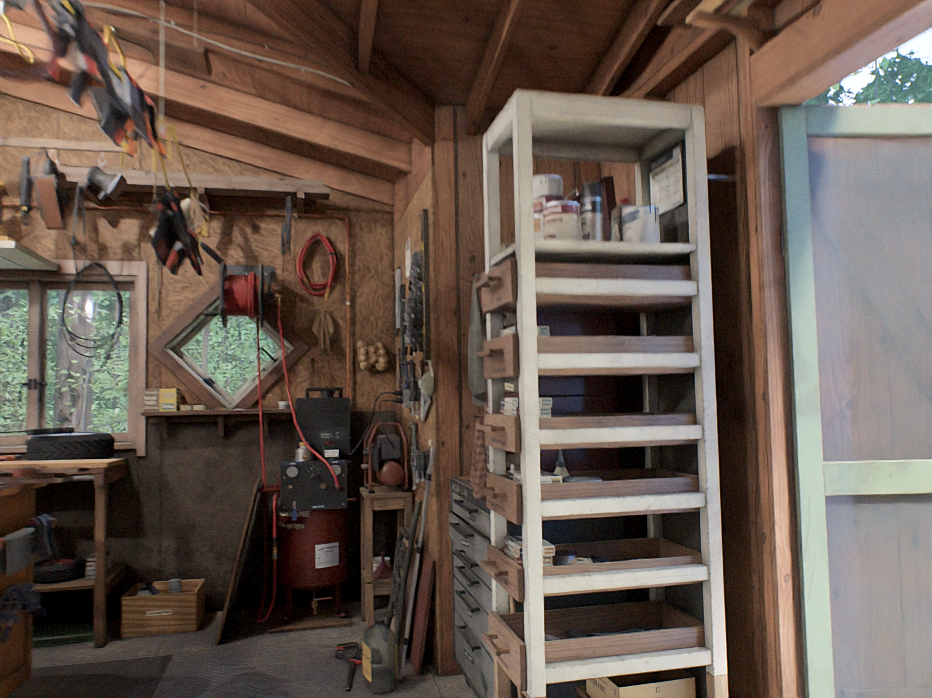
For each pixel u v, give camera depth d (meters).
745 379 2.186
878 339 1.960
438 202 3.081
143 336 3.908
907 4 1.497
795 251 1.947
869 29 1.597
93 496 3.818
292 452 4.066
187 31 2.748
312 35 2.453
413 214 3.558
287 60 2.834
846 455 1.935
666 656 1.924
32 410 3.818
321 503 3.620
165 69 3.361
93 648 3.367
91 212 3.906
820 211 1.974
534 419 1.874
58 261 3.835
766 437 1.956
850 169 1.986
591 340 1.973
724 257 2.290
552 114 1.946
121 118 1.646
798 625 1.918
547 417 2.018
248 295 3.735
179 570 3.891
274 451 4.044
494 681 2.162
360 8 2.556
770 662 1.941
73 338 3.771
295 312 4.120
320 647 3.325
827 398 1.942
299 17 2.402
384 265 4.255
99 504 3.409
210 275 4.026
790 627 1.912
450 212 3.091
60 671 3.088
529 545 1.849
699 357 2.004
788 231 1.949
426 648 3.251
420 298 3.245
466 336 3.071
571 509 1.890
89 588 3.415
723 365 2.298
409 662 3.119
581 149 2.310
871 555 1.921
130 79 1.613
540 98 1.941
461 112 3.131
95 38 1.405
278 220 4.131
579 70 2.967
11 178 3.826
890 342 2.018
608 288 1.955
